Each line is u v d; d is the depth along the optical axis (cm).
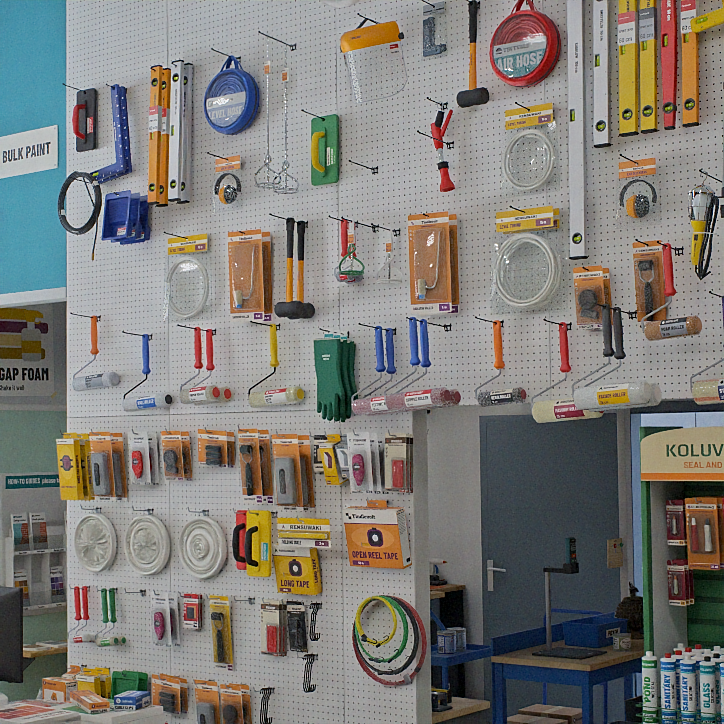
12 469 793.4
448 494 1055.9
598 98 497.7
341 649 562.8
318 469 568.0
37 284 678.1
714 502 476.7
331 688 565.1
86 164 660.6
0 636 485.8
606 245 499.7
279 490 569.1
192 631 610.7
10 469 792.3
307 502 572.8
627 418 833.9
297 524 562.3
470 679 1039.0
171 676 613.7
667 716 463.8
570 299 507.5
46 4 681.4
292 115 587.4
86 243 658.7
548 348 512.1
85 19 664.6
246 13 604.5
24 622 795.3
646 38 488.0
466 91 529.7
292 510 569.8
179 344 621.1
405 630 535.5
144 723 425.6
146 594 627.8
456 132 538.9
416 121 550.1
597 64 499.5
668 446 477.3
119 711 425.1
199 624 604.6
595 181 503.2
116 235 629.9
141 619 629.1
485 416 1004.6
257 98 594.5
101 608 644.5
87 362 655.5
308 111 582.4
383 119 559.5
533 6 515.2
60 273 668.7
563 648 733.7
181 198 615.4
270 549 573.6
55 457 817.8
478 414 1042.8
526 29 514.4
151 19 638.5
